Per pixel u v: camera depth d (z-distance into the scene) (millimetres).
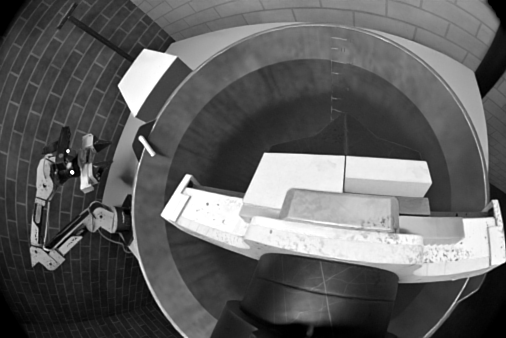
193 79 172
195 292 153
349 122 96
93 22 388
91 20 371
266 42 152
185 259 179
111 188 641
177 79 257
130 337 706
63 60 353
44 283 324
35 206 190
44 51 233
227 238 73
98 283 733
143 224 162
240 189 314
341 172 63
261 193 70
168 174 196
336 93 187
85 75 496
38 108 321
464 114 59
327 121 247
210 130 223
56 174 256
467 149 62
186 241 196
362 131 83
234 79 186
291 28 134
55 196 487
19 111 220
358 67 135
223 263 217
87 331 462
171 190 200
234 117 231
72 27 304
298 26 130
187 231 97
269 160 81
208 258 206
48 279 364
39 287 273
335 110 216
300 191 51
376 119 171
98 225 391
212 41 574
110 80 630
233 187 298
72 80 443
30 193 339
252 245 53
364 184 60
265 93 213
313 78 181
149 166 178
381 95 140
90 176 307
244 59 169
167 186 195
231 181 291
